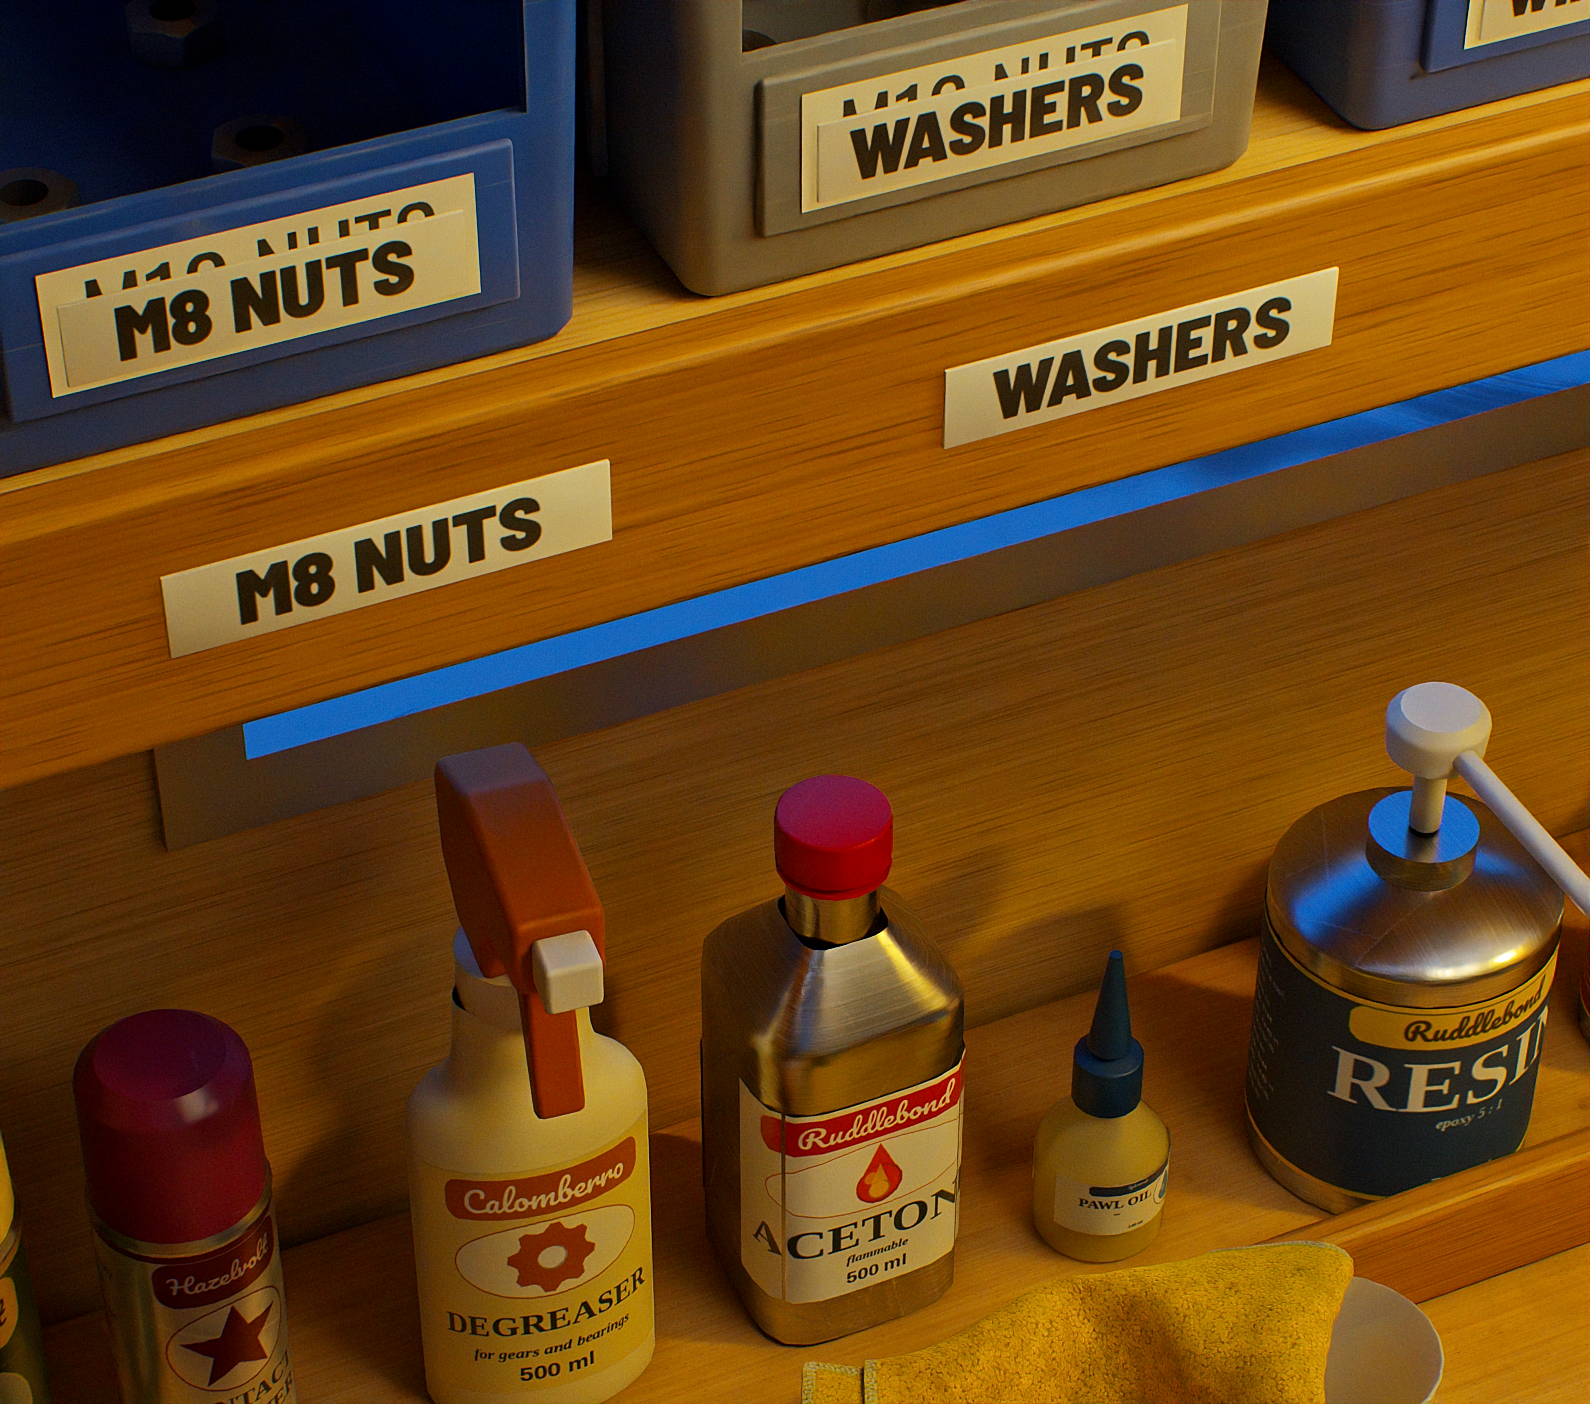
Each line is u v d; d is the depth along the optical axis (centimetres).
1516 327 73.9
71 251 66.4
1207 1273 122.5
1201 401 71.6
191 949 122.0
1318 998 127.4
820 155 71.6
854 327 67.2
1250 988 140.7
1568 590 139.3
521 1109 117.5
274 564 64.7
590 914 108.8
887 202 73.1
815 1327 127.5
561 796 124.7
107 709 65.3
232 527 64.1
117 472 63.5
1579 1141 129.2
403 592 66.2
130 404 69.0
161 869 119.5
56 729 65.1
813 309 67.1
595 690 121.9
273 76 78.1
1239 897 141.7
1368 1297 128.2
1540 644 140.4
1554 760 144.6
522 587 67.5
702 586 69.2
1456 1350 128.5
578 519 66.9
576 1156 118.7
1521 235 72.5
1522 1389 127.4
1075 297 68.8
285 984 124.5
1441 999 125.7
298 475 64.1
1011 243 68.6
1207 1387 119.9
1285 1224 132.5
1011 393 69.3
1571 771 145.4
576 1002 108.6
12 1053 121.4
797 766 128.3
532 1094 114.0
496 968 114.0
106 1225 116.2
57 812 116.5
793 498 68.9
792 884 118.8
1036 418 69.9
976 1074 137.4
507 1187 118.6
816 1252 125.2
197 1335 118.2
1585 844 146.5
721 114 70.5
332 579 65.4
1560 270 73.5
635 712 123.2
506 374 65.6
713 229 72.1
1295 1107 130.9
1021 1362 122.1
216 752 117.0
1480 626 138.4
